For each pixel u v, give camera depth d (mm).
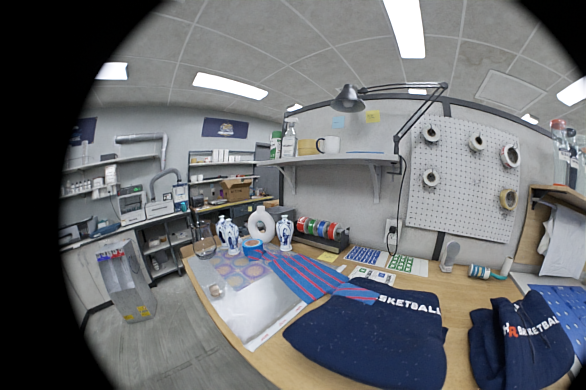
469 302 365
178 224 1645
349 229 828
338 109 633
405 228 750
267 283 491
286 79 1437
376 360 184
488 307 308
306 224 867
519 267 433
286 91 1784
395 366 163
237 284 447
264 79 1320
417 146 609
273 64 1043
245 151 2656
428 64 875
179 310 826
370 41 740
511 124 329
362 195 818
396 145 530
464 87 994
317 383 181
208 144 1898
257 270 556
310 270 595
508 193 422
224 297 367
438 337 214
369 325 279
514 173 382
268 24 422
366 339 237
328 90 1863
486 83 694
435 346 184
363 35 666
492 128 390
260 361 205
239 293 407
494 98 843
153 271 947
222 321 277
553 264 223
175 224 1587
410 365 155
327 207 928
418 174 640
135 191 660
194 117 1421
